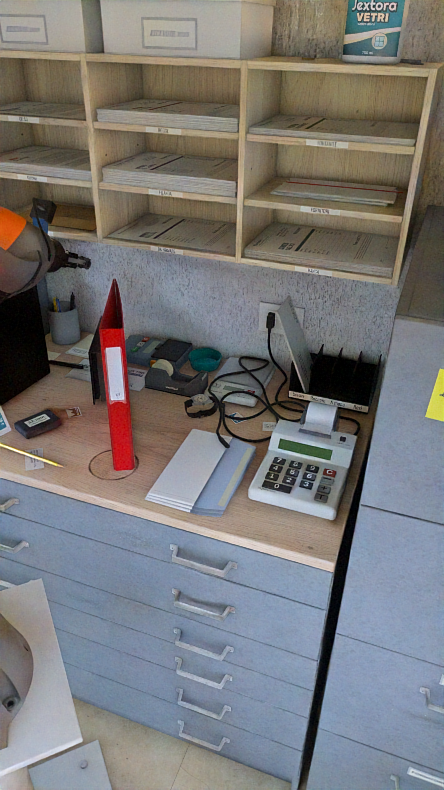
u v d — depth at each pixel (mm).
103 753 1551
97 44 1147
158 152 1381
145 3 1039
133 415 1366
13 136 1407
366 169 1244
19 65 1379
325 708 1210
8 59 1343
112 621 1323
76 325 1652
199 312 1581
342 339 1477
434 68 928
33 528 1249
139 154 1346
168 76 1288
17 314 1364
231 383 1457
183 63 1048
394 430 830
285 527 1070
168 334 1651
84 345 1657
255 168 1168
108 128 1160
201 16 1019
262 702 1280
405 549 930
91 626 1363
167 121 1120
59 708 912
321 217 1326
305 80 1200
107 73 1179
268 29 1139
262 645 1178
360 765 1269
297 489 1111
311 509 1082
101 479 1172
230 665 1250
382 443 847
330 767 1313
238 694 1295
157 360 1459
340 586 1452
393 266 1121
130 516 1121
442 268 908
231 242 1270
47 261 1133
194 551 1107
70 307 1633
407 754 1192
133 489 1148
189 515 1091
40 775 1490
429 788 1224
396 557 944
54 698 926
